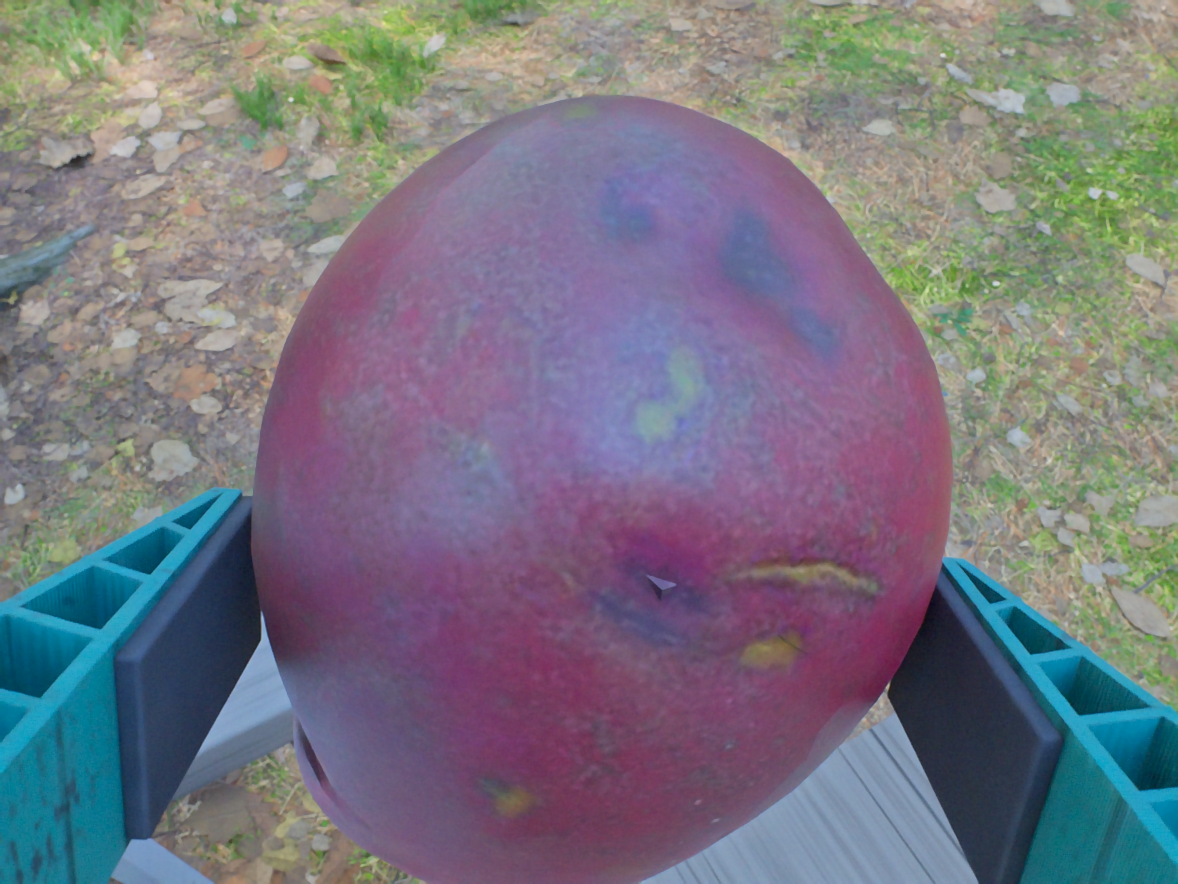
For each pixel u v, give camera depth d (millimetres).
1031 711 85
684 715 83
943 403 97
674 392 77
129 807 83
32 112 1941
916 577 91
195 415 1527
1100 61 2042
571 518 75
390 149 1885
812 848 428
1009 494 1448
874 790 442
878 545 85
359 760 92
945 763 100
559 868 96
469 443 76
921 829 432
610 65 2030
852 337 87
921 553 91
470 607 78
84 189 1815
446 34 2094
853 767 448
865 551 84
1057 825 82
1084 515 1427
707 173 87
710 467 77
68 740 72
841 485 82
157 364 1582
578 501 75
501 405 75
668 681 81
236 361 1587
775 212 89
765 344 81
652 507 76
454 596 77
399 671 82
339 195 1810
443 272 80
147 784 83
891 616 90
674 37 2087
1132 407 1542
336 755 95
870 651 90
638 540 77
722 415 77
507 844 92
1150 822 71
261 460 91
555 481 75
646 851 96
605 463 75
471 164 86
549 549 76
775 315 83
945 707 101
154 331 1623
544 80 2002
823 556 82
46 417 1522
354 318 82
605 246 80
